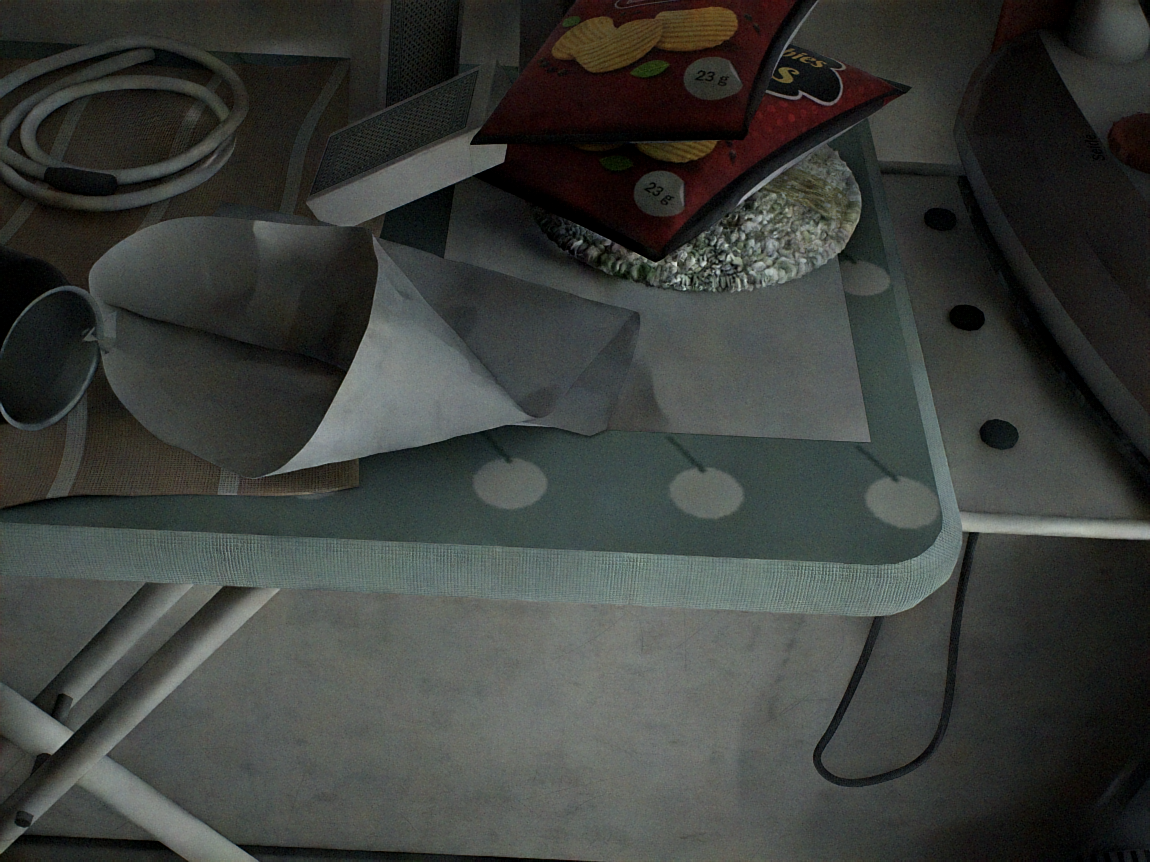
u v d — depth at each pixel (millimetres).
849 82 677
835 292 680
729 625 1186
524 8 707
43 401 600
